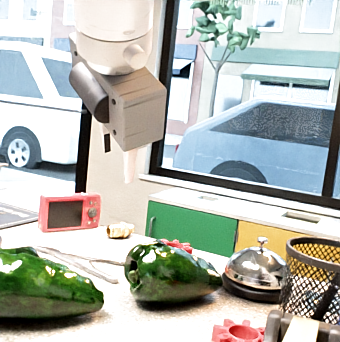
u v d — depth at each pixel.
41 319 0.407
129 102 0.437
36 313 0.400
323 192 2.052
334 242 0.441
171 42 2.334
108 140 0.597
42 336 0.396
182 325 0.444
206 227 1.911
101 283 0.522
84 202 0.714
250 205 2.051
